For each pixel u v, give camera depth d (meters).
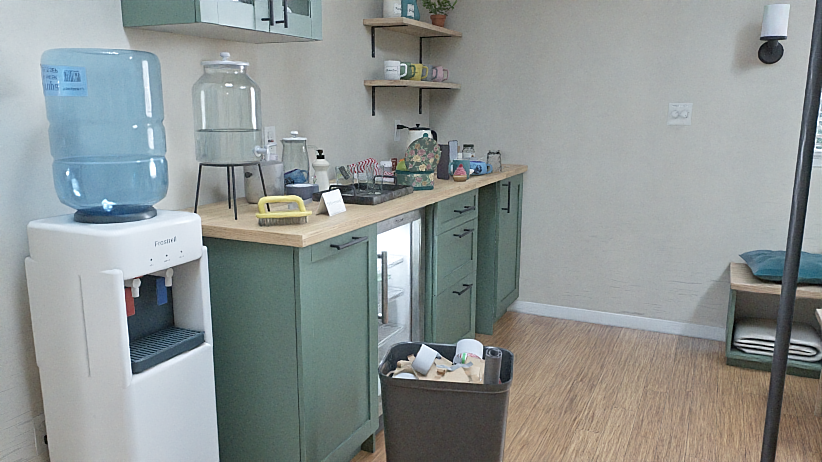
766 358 3.092
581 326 3.756
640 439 2.498
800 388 2.952
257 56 2.513
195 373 1.785
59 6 1.759
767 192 3.325
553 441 2.481
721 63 3.306
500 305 3.633
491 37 3.774
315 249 1.886
